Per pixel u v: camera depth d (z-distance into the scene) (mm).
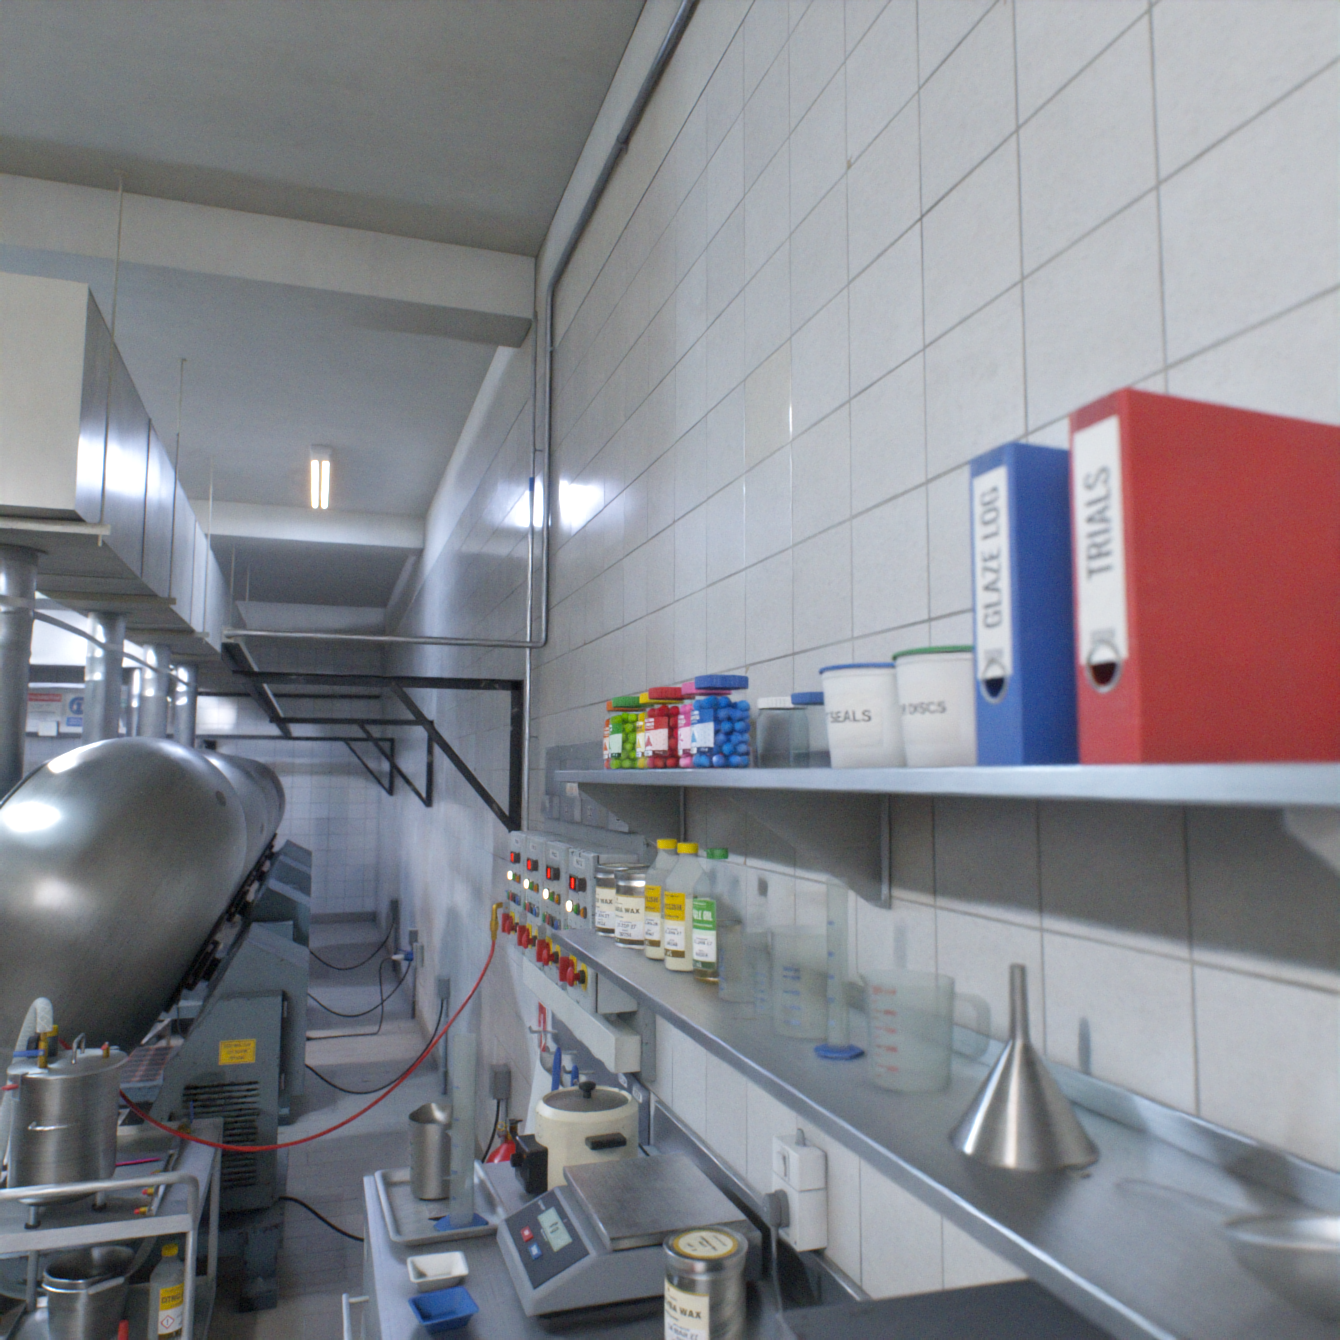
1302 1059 808
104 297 4351
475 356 4951
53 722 10387
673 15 2452
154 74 2961
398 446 6317
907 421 1392
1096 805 1030
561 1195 1755
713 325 2112
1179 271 953
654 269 2515
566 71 2942
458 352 4905
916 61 1403
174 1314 2833
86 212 3516
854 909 1481
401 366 5076
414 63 2911
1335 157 808
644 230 2608
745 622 1901
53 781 3401
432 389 5378
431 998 6455
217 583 7571
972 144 1272
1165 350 968
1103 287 1047
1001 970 1162
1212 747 666
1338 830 583
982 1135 886
